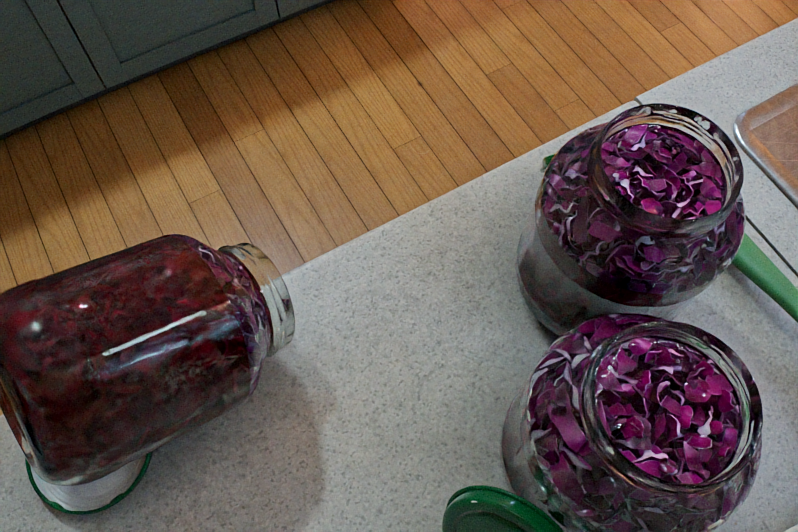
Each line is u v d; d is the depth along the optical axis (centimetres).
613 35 183.0
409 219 52.2
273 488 43.3
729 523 42.5
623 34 183.2
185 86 174.0
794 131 56.1
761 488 43.5
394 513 42.7
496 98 173.1
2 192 159.5
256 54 179.0
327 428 45.0
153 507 42.7
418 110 171.2
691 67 178.3
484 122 169.7
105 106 171.0
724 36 183.5
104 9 144.5
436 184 161.4
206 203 158.5
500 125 169.3
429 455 44.3
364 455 44.3
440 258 50.7
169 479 43.5
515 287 49.7
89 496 42.7
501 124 169.5
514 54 179.7
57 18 139.2
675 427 30.7
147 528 42.2
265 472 43.8
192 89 173.6
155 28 155.7
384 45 180.8
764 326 48.5
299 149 165.6
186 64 177.3
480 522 37.5
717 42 182.5
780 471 43.9
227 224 156.0
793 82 58.8
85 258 151.8
